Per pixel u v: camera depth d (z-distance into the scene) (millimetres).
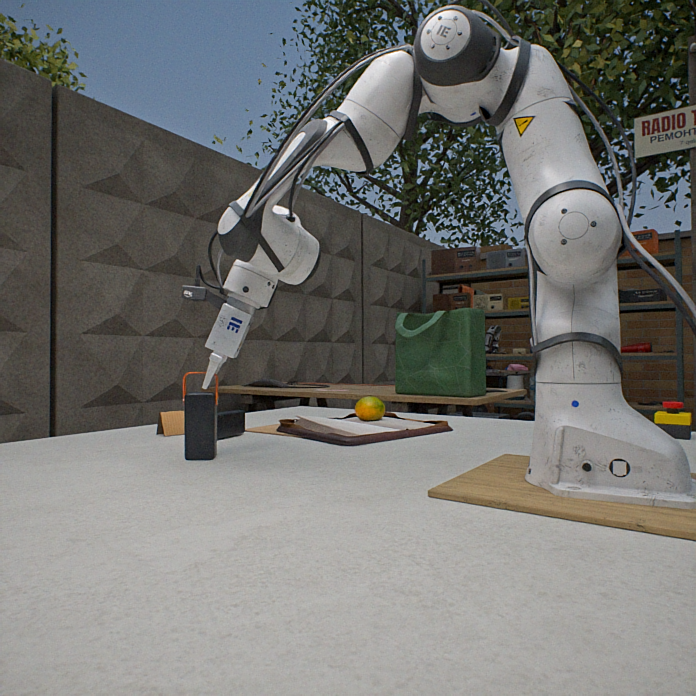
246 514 624
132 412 2324
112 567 469
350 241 3777
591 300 735
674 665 316
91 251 2173
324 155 816
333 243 3635
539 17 5831
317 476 820
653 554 493
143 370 2379
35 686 299
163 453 1023
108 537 547
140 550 510
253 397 2381
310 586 428
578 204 627
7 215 1895
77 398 2126
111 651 335
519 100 724
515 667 315
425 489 737
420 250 4784
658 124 3105
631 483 647
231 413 1214
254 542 530
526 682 301
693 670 311
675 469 629
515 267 3984
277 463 922
